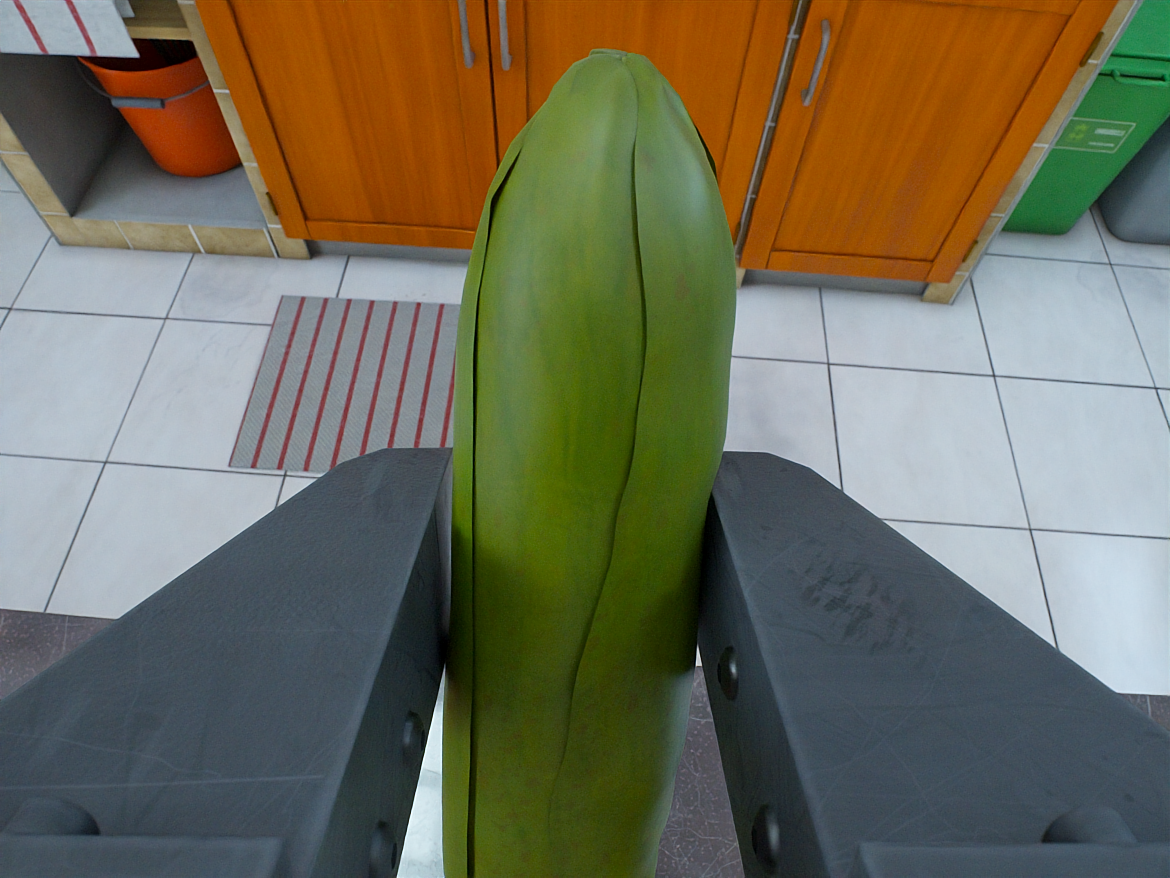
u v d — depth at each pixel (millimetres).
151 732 66
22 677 343
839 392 1476
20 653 348
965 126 1218
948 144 1248
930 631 79
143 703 69
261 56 1197
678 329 84
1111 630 1253
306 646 76
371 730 71
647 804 107
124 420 1408
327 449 1382
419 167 1364
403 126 1293
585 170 81
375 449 1384
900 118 1215
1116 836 50
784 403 1460
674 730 106
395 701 80
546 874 108
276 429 1400
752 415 1445
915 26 1088
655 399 86
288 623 79
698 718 342
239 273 1589
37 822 50
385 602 82
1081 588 1288
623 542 90
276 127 1309
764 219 1402
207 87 1449
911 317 1572
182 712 68
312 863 55
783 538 95
